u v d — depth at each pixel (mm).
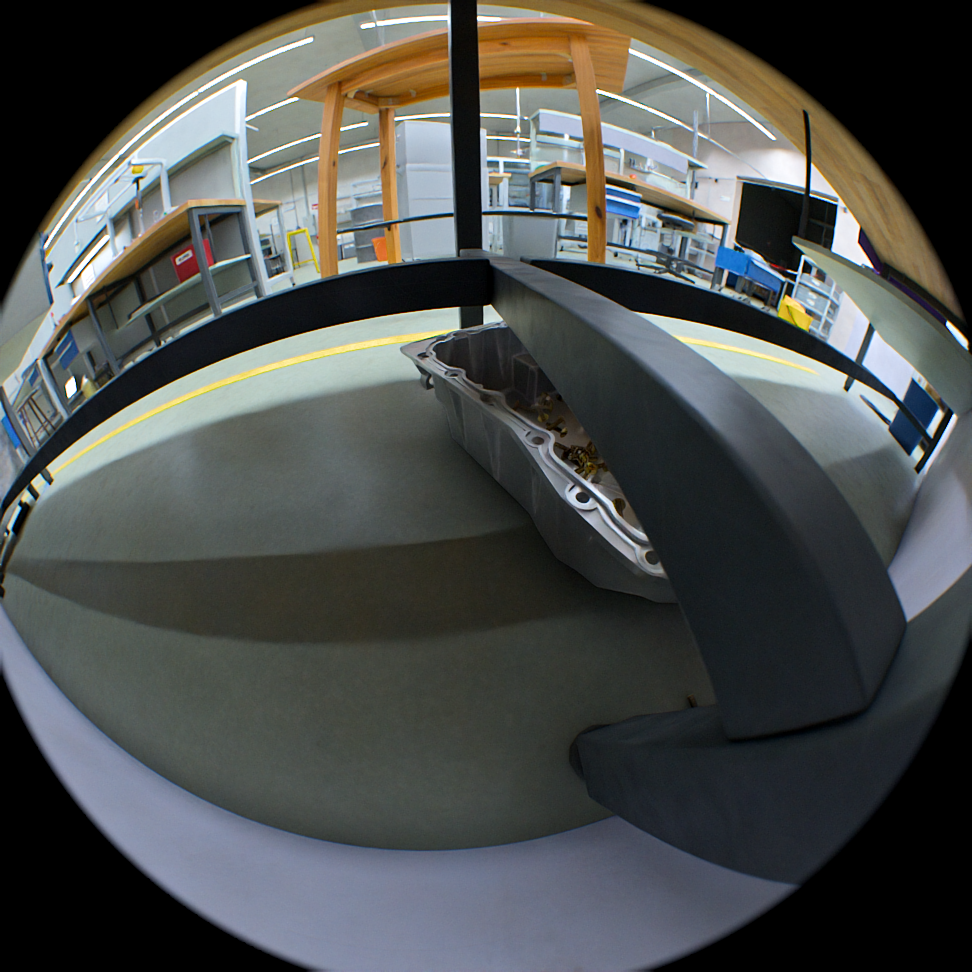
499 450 263
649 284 231
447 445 355
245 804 90
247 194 982
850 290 255
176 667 155
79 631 123
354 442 365
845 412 536
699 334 768
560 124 1225
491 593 231
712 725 54
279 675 175
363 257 2743
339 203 8079
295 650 191
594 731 129
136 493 312
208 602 209
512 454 246
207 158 561
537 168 1668
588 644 199
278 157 3582
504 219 1347
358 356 566
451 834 105
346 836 95
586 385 101
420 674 187
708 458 51
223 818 65
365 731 155
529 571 244
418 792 127
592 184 502
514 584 236
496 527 275
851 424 478
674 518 64
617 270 221
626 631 203
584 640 201
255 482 321
